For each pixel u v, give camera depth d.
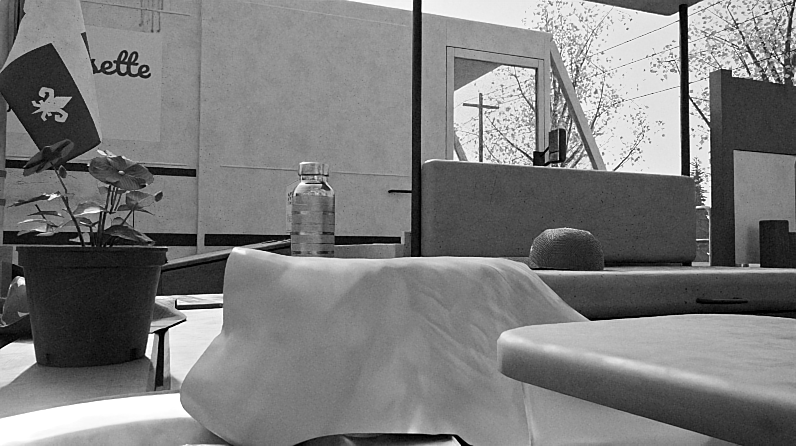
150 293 0.531
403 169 3.921
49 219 3.226
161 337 1.005
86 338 0.490
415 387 0.269
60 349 0.488
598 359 0.158
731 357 0.153
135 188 0.481
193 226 3.487
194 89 3.517
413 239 1.858
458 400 0.275
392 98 3.912
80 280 0.484
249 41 3.597
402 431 0.246
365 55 3.856
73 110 2.148
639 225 2.098
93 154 3.314
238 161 3.547
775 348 0.168
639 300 1.406
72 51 2.164
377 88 3.877
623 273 1.423
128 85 3.390
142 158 3.403
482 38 4.220
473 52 4.188
